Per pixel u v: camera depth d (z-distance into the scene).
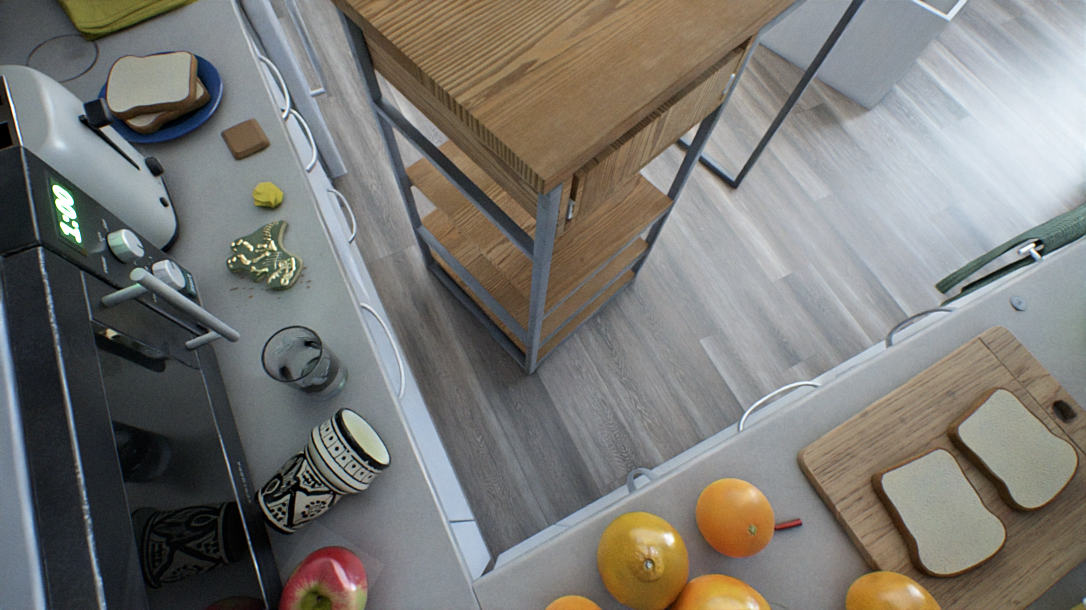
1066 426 0.606
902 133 1.974
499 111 0.682
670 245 1.745
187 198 0.698
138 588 0.329
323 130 1.535
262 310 0.640
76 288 0.403
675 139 0.899
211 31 0.817
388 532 0.550
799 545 0.560
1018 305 0.681
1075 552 0.553
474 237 1.187
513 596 0.531
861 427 0.596
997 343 0.644
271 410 0.594
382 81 1.976
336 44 2.040
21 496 0.316
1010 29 2.222
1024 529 0.560
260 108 0.762
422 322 1.605
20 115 0.508
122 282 0.472
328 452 0.500
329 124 1.887
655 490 0.576
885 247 1.775
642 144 0.792
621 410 1.523
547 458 1.462
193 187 0.705
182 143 0.732
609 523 0.561
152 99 0.711
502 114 0.680
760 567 0.550
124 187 0.578
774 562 0.553
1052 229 0.859
